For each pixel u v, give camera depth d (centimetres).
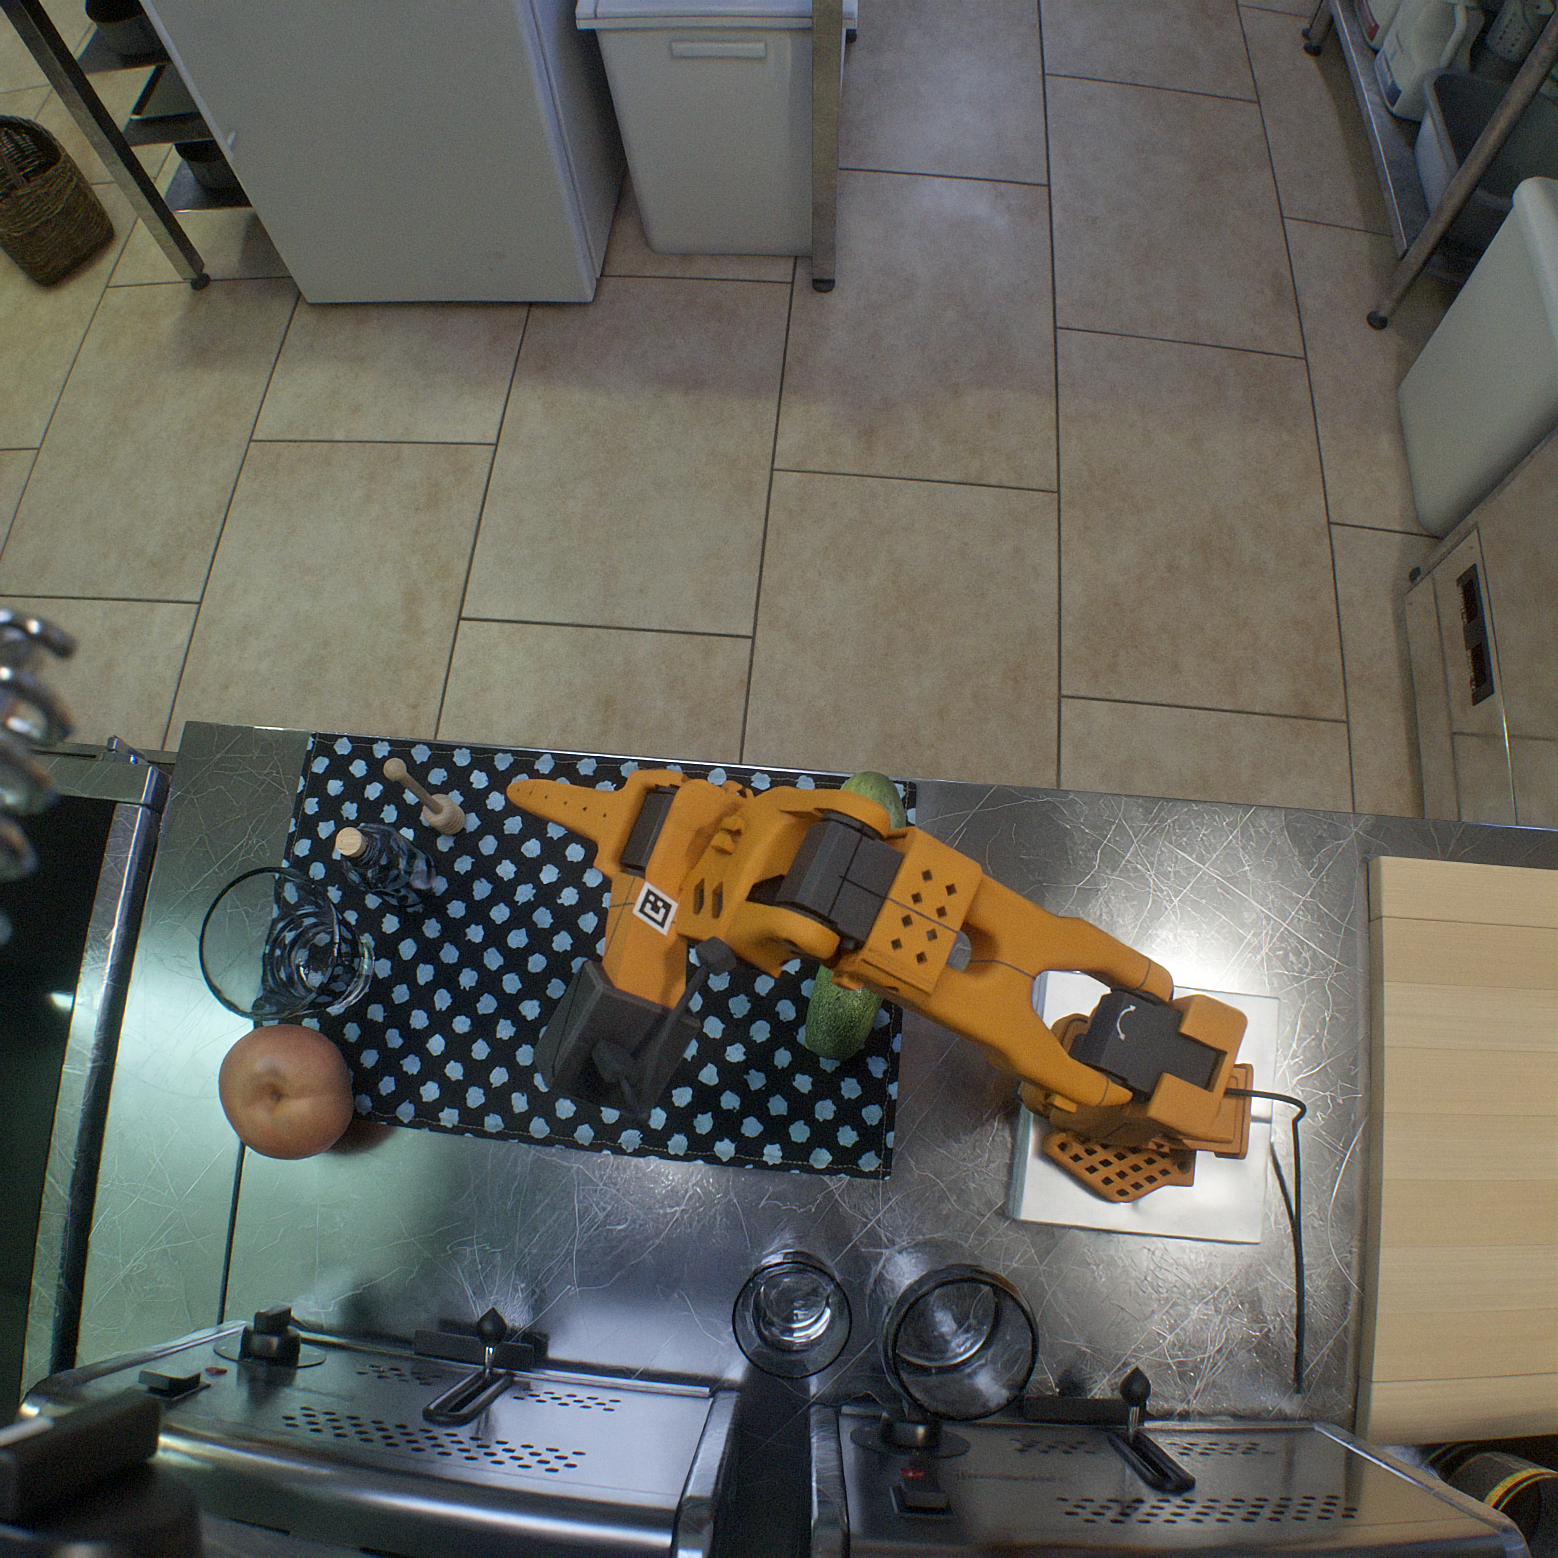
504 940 67.0
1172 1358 58.9
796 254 192.6
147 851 69.5
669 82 154.6
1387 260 192.9
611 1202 62.5
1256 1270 60.2
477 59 136.0
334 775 70.4
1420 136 173.8
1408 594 163.6
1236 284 190.7
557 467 180.9
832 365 185.8
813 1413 55.7
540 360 187.7
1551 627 123.6
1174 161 200.5
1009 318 188.4
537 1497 38.9
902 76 208.3
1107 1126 44.0
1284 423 181.3
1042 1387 58.7
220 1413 42.3
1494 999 62.7
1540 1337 56.3
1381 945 64.2
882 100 206.1
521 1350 57.8
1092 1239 61.2
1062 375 184.5
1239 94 207.0
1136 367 184.9
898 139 202.5
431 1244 61.8
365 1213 62.4
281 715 168.9
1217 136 202.8
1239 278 191.2
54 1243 60.2
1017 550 174.4
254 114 144.8
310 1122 57.6
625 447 181.7
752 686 168.4
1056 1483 46.0
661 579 174.1
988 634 170.2
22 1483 12.2
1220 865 67.6
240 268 197.7
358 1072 64.7
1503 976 63.1
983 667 168.6
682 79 154.0
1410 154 179.1
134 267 199.5
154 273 198.6
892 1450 50.0
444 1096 64.2
